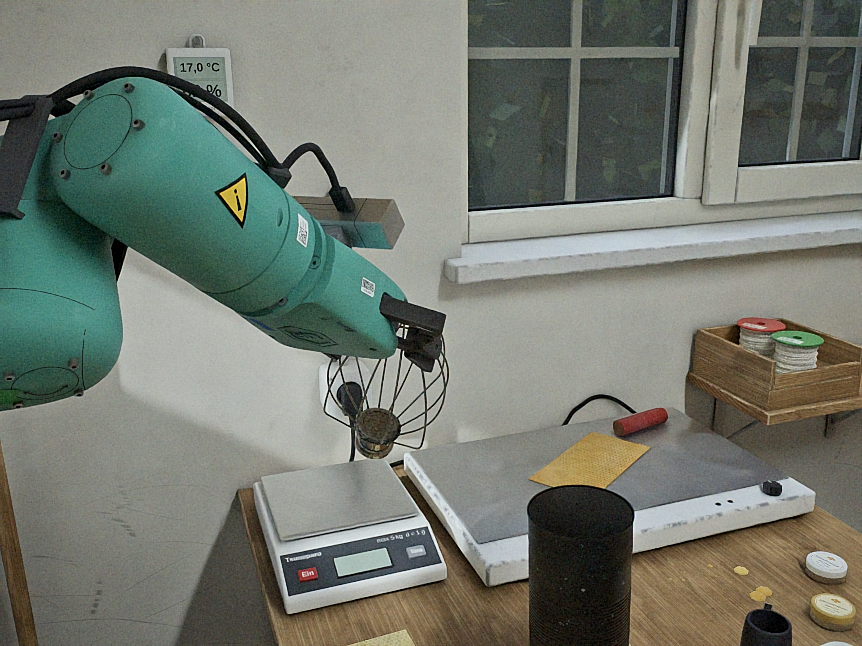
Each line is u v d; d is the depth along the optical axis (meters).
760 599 0.955
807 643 0.882
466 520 1.053
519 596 0.970
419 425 1.314
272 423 1.227
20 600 1.104
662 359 1.443
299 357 1.213
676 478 1.154
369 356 0.550
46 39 0.991
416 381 1.290
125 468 1.170
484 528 1.034
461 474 1.176
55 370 0.369
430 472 1.184
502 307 1.306
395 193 1.194
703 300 1.438
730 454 1.225
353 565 0.975
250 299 0.454
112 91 0.376
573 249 1.306
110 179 0.357
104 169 0.355
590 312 1.365
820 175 1.543
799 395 1.303
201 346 1.159
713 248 1.353
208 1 1.040
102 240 0.406
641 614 0.934
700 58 1.412
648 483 1.141
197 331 1.151
